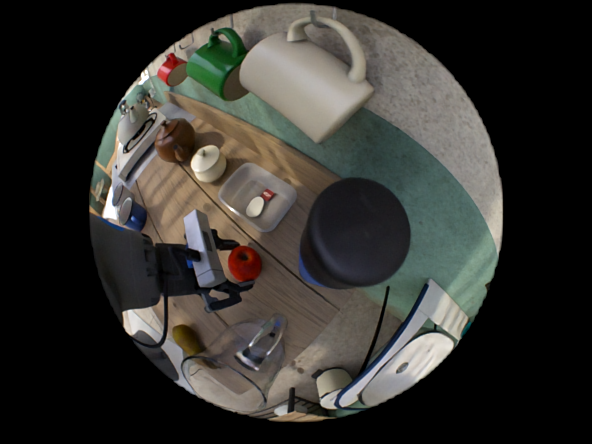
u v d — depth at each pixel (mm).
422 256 296
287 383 809
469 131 81
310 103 104
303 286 324
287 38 81
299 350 273
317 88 96
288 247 353
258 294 318
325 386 633
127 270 100
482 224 123
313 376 807
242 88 178
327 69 89
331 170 319
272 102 122
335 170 310
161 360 219
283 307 309
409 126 145
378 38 77
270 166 426
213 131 487
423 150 153
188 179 420
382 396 222
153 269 136
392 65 99
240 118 381
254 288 323
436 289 301
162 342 107
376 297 876
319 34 109
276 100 116
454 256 211
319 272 104
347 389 217
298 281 328
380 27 59
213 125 486
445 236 208
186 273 178
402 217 94
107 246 81
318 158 317
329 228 93
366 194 100
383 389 261
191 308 299
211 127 496
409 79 99
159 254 164
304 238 114
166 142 345
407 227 92
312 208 101
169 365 233
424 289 305
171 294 162
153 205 393
